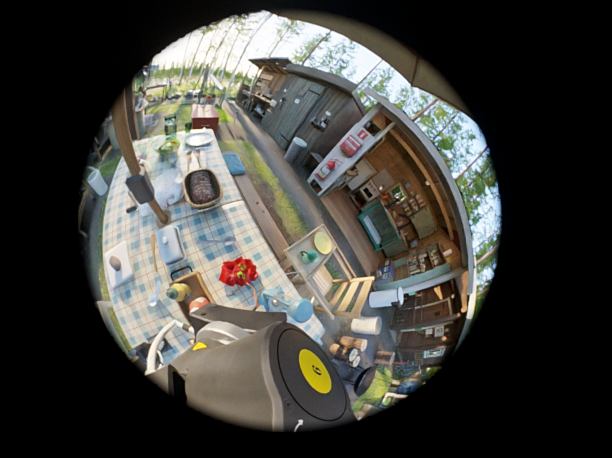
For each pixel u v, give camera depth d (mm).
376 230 3042
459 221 551
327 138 2267
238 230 532
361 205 3356
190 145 590
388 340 1423
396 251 2655
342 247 2063
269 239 919
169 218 367
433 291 1863
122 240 172
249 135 2431
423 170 1331
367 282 618
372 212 3001
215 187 554
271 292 433
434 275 982
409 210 2480
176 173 426
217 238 463
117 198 178
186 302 267
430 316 1240
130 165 99
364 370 609
